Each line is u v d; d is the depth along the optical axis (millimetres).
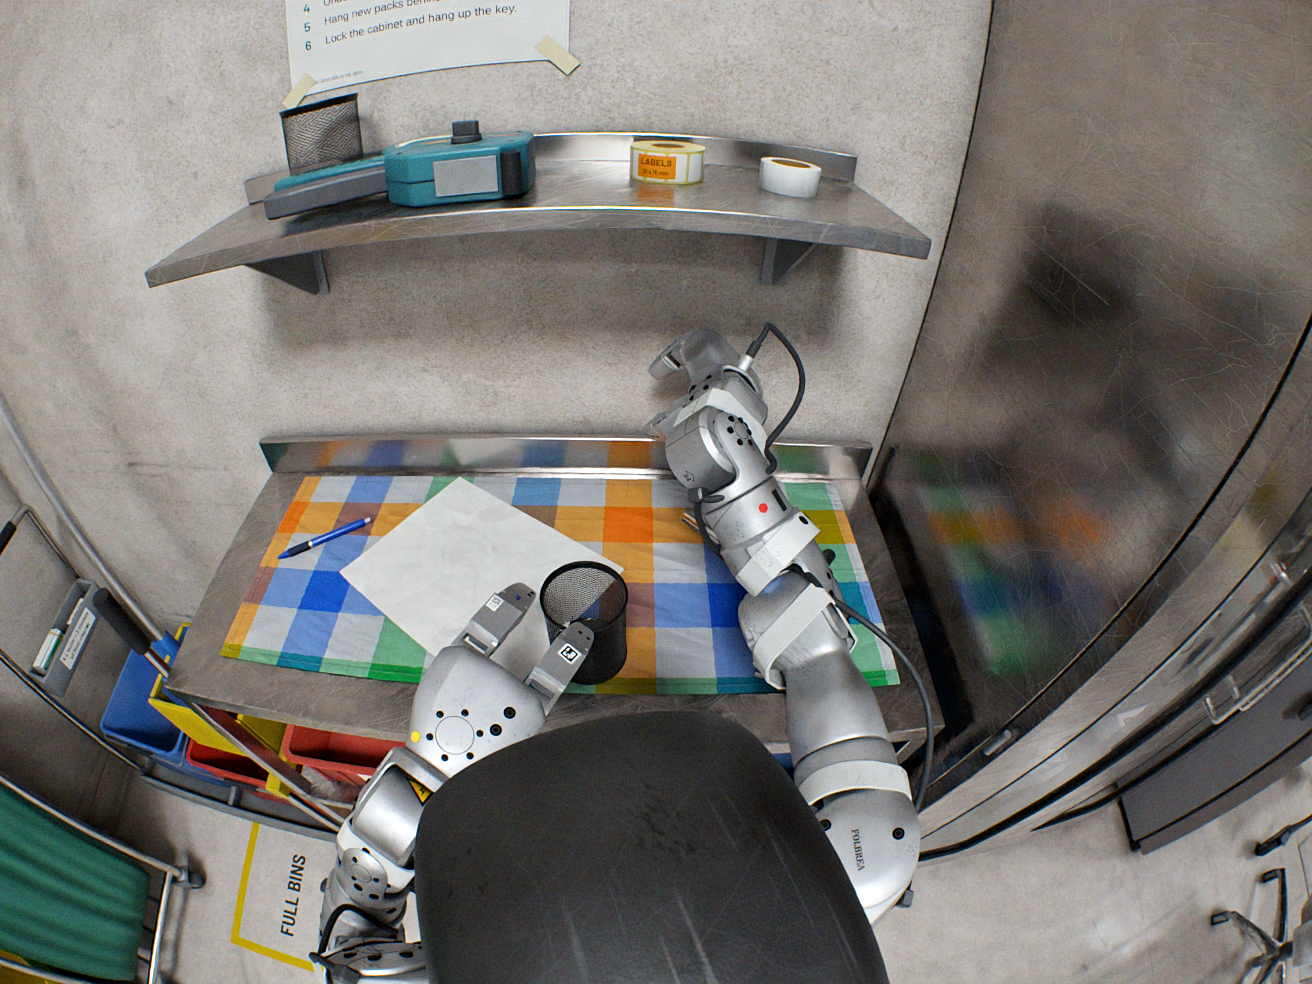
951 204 516
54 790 773
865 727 311
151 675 1059
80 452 716
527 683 377
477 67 420
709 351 476
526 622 594
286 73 385
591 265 584
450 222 355
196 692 485
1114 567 320
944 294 563
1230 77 129
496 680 356
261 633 552
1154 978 729
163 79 341
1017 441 449
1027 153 368
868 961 86
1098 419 338
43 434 673
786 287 603
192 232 492
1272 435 176
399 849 281
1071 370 366
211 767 850
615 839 98
